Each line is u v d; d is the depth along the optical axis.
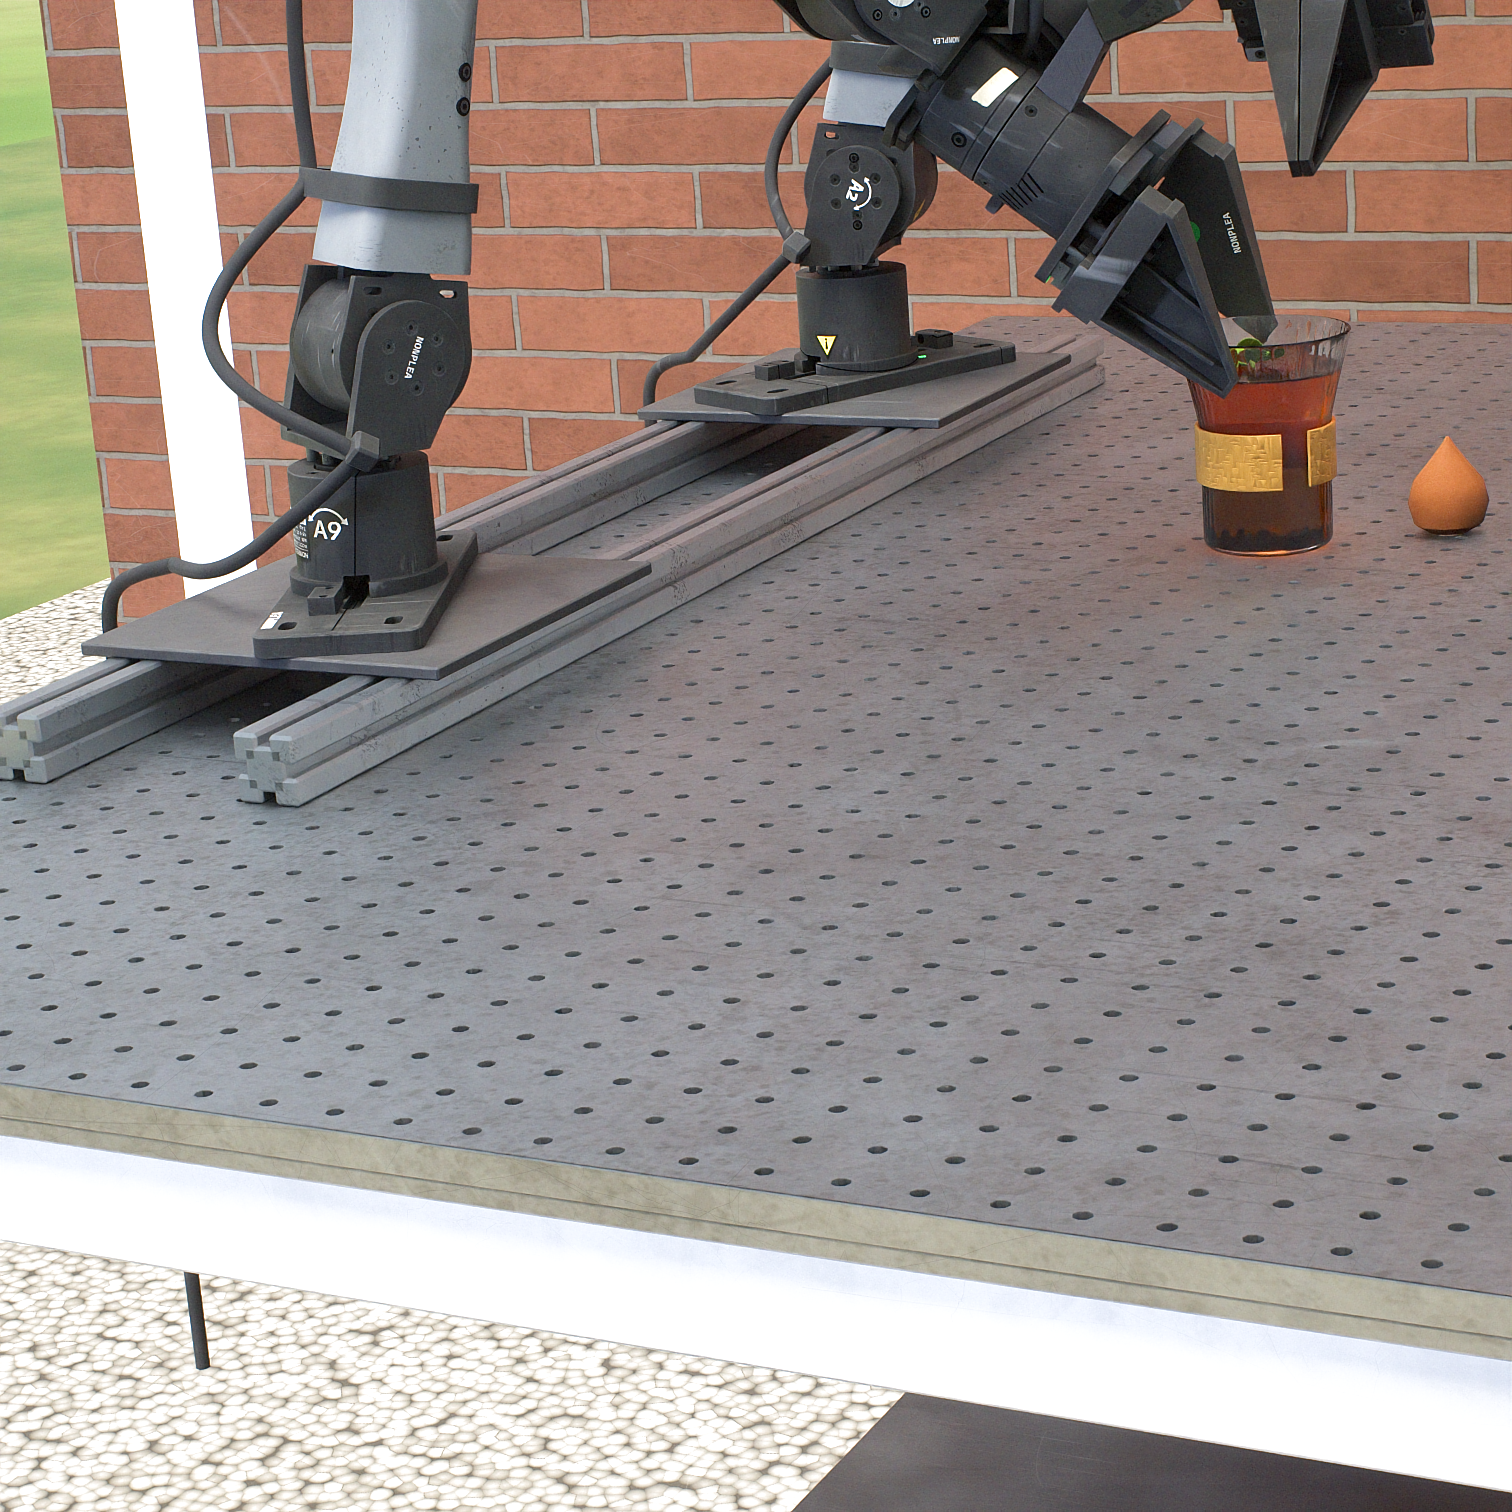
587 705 1.573
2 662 5.342
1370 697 1.499
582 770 1.477
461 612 1.601
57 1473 2.818
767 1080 1.132
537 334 3.583
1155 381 2.195
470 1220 1.116
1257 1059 1.120
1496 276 3.103
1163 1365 1.015
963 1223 1.019
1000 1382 1.042
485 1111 1.124
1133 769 1.424
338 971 1.260
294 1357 2.989
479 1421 2.853
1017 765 1.441
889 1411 2.296
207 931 1.312
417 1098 1.138
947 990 1.199
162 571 1.679
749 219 3.432
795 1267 1.064
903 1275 1.047
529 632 1.576
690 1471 2.747
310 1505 2.738
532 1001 1.217
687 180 3.452
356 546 1.594
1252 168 3.179
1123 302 1.708
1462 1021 1.139
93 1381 2.972
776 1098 1.117
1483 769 1.392
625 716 1.552
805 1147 1.078
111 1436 2.873
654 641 1.672
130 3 3.701
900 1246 1.031
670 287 3.495
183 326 3.788
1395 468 1.915
